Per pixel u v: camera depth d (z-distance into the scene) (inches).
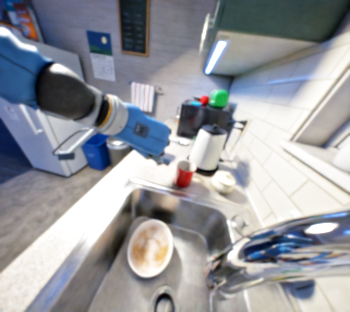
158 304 12.07
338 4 10.87
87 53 48.27
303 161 10.80
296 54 15.69
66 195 49.11
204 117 31.16
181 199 16.19
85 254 9.69
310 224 2.08
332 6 10.99
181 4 35.94
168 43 41.30
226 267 3.10
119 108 8.84
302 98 13.26
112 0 38.66
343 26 11.10
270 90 19.46
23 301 7.41
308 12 11.44
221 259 3.40
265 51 17.04
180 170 16.23
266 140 17.55
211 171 21.59
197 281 14.04
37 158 53.05
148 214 19.34
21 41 32.47
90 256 10.15
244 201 17.48
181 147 30.10
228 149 31.70
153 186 17.18
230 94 42.23
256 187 17.30
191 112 31.20
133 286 12.93
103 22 42.06
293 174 12.22
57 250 9.70
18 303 7.32
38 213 41.63
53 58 40.16
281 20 12.03
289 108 14.73
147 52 43.35
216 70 36.86
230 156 29.29
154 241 16.67
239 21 12.65
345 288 7.25
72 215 12.19
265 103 19.99
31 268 8.64
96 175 61.25
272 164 15.32
